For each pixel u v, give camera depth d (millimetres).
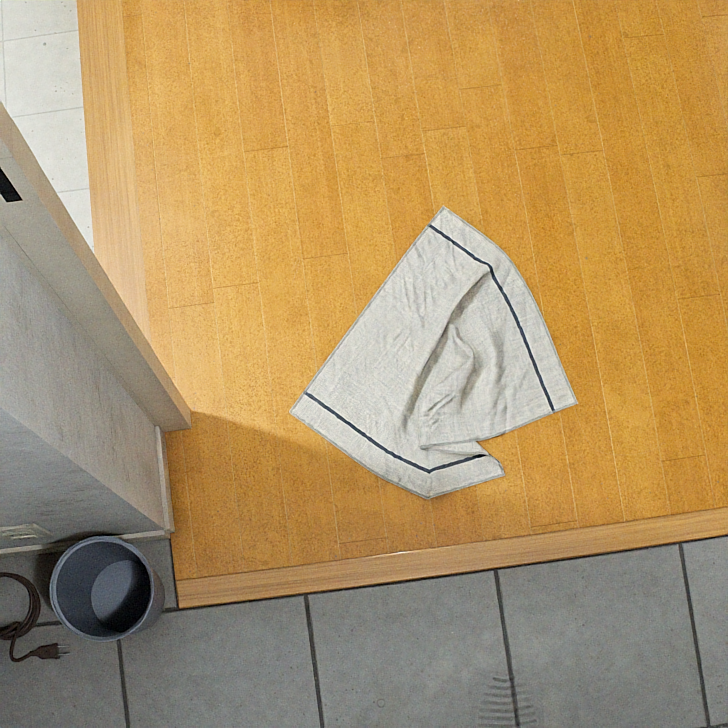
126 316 1498
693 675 2010
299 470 2081
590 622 2029
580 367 2118
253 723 1994
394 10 2258
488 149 2201
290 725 1993
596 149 2202
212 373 2115
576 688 2006
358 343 2124
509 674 2013
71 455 1332
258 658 2016
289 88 2224
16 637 2006
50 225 1125
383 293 2143
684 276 2153
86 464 1411
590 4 2263
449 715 1997
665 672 2011
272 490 2073
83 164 2194
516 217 2174
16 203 1064
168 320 2134
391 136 2205
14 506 1586
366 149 2200
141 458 1846
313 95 2222
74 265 1238
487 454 2069
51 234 1147
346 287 2147
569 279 2151
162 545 2054
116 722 1993
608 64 2237
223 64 2234
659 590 2039
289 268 2154
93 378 1528
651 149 2202
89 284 1302
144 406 1890
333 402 2103
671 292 2147
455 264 2154
